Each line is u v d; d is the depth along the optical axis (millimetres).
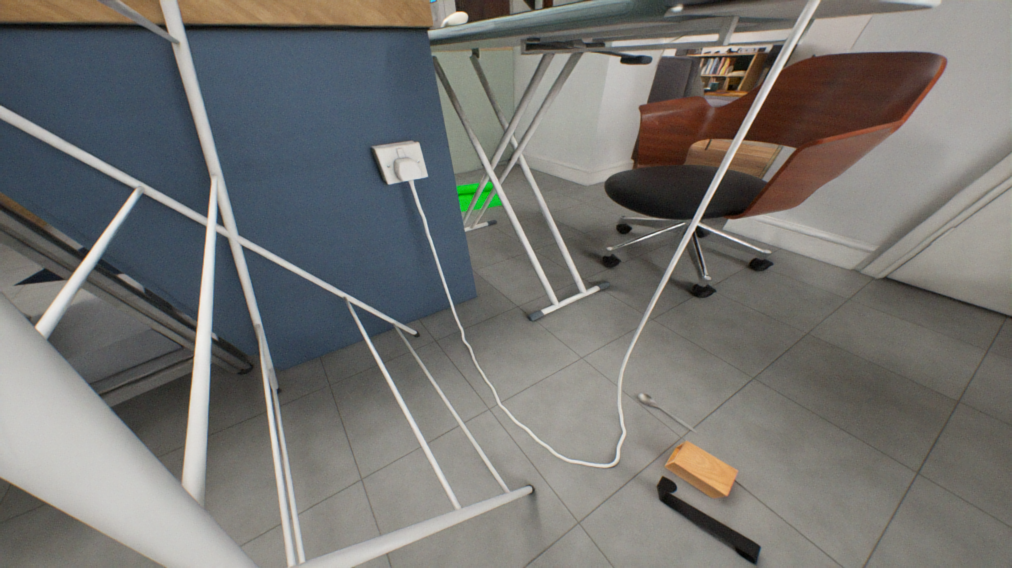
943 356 834
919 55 719
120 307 595
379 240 745
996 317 946
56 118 389
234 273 623
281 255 647
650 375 813
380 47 506
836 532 538
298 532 476
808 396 750
